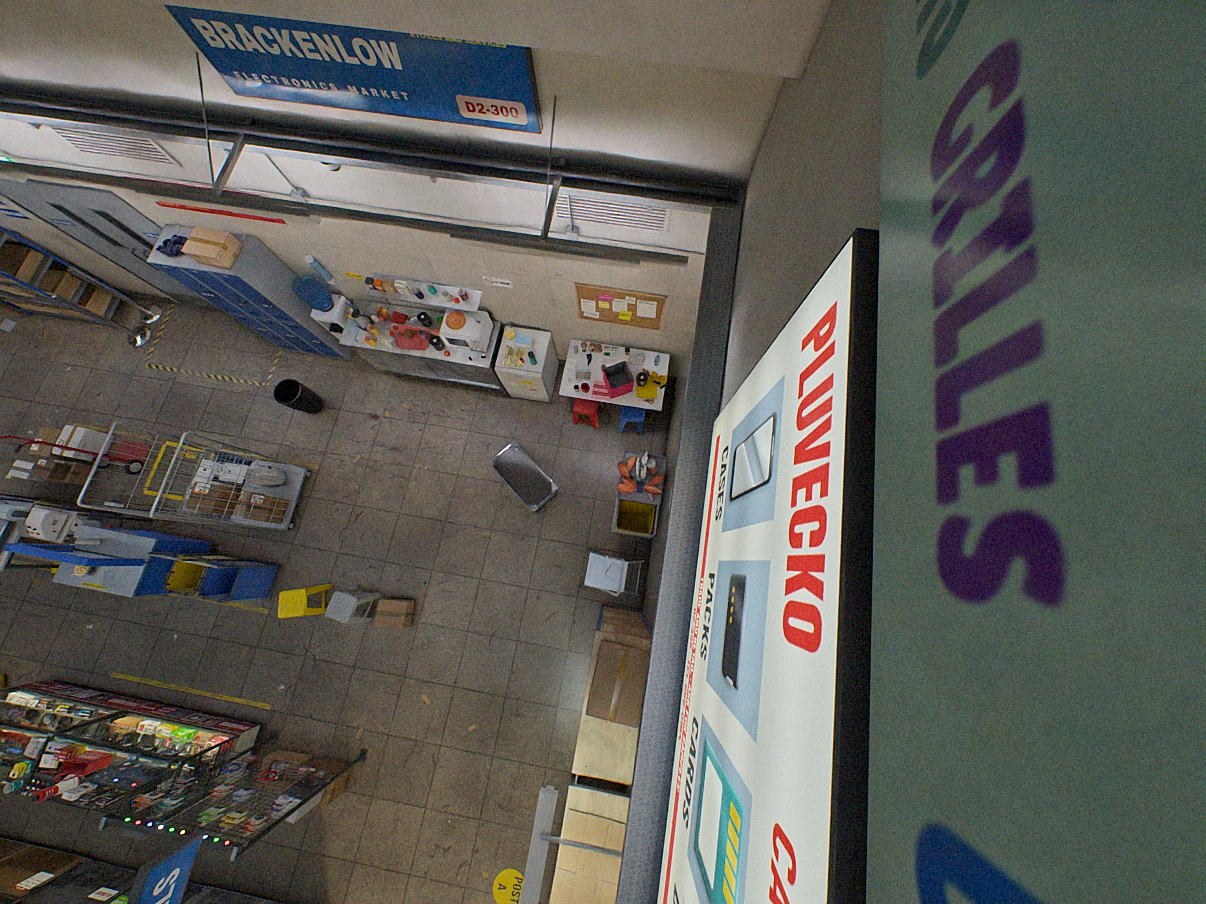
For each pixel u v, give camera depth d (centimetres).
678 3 164.9
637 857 185.4
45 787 374.2
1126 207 37.2
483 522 524.5
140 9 234.1
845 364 86.2
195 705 477.3
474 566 511.6
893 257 73.3
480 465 542.5
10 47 269.6
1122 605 32.7
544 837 231.6
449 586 506.2
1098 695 33.3
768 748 92.0
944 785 45.8
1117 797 31.1
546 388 520.1
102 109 288.1
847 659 70.6
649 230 320.7
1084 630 35.0
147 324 598.2
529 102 240.2
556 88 236.1
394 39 221.0
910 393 62.5
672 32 174.1
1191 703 28.1
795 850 74.6
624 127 250.6
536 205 319.2
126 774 360.7
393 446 550.0
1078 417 38.3
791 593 93.4
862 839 64.4
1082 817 33.0
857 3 130.0
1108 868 31.0
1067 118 44.4
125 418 563.6
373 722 471.2
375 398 566.8
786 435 112.4
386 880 435.2
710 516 188.2
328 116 277.5
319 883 435.2
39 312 588.9
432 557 514.7
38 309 586.2
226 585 483.9
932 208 64.7
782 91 213.9
